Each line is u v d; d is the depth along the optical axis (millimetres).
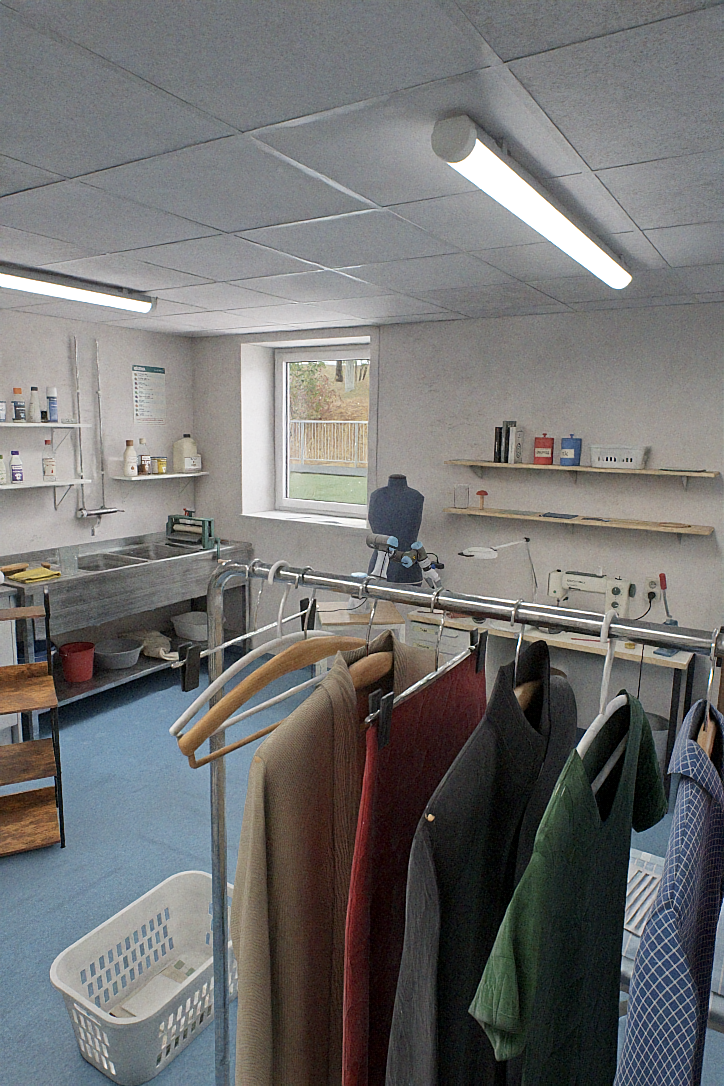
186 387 5305
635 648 3330
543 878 601
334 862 888
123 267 2908
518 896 598
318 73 1270
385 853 785
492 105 1383
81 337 4505
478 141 1424
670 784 3271
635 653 3257
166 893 2325
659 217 2087
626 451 3704
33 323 4221
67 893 2654
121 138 1579
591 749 792
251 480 5274
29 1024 2077
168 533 5044
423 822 642
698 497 3577
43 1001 2160
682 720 3699
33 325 4222
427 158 1663
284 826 774
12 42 1185
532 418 3982
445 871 651
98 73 1285
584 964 736
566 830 642
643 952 539
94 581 4043
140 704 4438
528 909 601
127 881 2730
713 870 914
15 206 2100
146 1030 1834
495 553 3667
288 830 779
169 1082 1903
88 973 2069
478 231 2273
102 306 3913
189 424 5369
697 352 3494
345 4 1060
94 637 4831
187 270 2942
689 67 1224
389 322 4311
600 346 3736
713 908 919
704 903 915
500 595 4226
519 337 3961
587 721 4039
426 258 2640
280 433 5383
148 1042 1854
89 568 4613
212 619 1041
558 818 631
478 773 697
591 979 796
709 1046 2046
